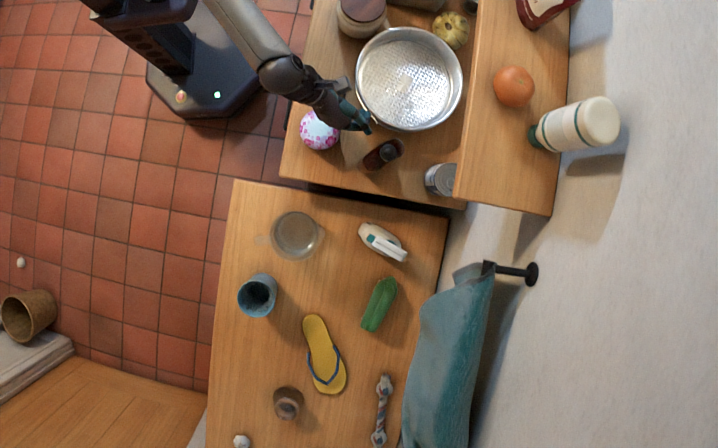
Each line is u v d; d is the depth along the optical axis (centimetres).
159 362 188.9
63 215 182.3
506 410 63.5
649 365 34.7
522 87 56.6
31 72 176.8
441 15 95.5
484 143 61.8
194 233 187.4
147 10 94.1
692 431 25.5
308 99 75.6
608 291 45.5
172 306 188.2
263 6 184.4
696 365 28.0
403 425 78.0
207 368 190.6
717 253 28.6
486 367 75.8
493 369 72.7
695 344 28.9
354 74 101.7
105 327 186.3
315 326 114.6
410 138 103.3
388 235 102.9
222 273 113.8
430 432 66.5
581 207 55.2
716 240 29.0
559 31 61.9
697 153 32.8
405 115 102.8
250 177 188.0
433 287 117.7
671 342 32.4
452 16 94.1
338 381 115.8
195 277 188.3
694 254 31.8
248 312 102.8
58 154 180.6
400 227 116.3
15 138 178.0
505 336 71.3
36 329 160.5
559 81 62.2
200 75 159.6
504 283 76.7
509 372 66.3
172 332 188.7
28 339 156.1
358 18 88.9
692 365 28.5
